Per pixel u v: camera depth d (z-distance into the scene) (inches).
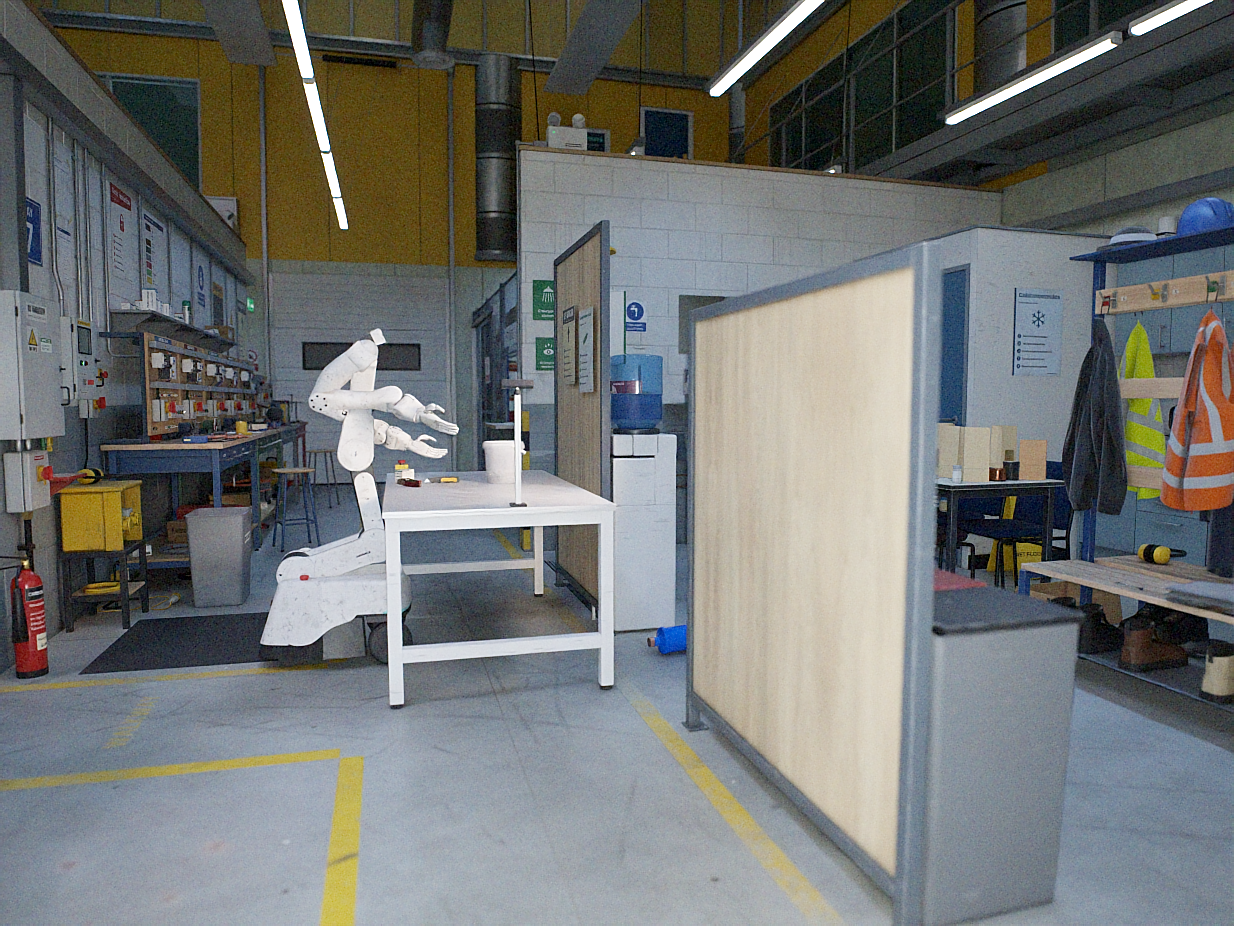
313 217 425.13
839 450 73.58
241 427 238.43
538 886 74.65
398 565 116.67
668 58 472.14
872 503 68.68
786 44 424.30
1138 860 77.68
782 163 370.21
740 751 103.98
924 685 63.19
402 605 138.69
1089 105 225.52
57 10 382.97
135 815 86.61
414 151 436.53
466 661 140.32
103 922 68.25
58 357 144.77
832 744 75.64
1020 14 266.66
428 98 436.42
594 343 159.16
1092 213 238.79
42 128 151.14
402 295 438.02
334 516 317.38
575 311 174.46
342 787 93.80
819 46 394.84
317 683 128.86
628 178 243.19
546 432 242.07
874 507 68.41
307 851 80.18
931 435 61.67
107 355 186.90
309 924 68.71
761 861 78.67
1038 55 261.62
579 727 111.83
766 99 451.43
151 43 397.98
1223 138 203.02
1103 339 129.16
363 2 424.59
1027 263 214.31
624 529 155.48
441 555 237.22
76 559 165.41
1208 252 195.50
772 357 85.99
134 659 139.03
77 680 128.88
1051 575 129.68
